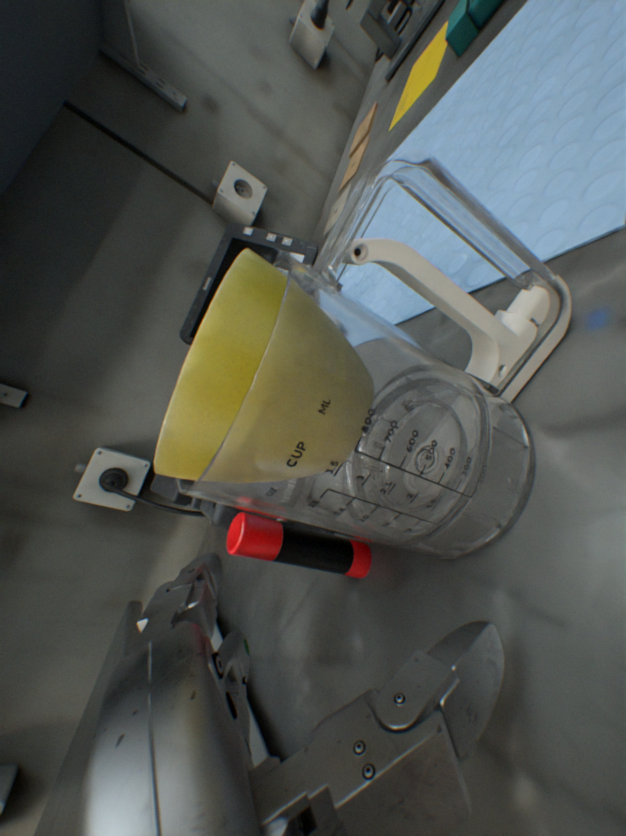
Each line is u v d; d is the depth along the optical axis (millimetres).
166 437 99
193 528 600
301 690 238
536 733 123
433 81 474
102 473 505
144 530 562
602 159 188
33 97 469
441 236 299
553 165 217
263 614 322
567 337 169
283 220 739
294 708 237
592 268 171
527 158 241
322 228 720
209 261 650
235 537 187
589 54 228
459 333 236
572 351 164
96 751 84
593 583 125
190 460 107
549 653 129
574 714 117
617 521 126
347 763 87
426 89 486
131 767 79
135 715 90
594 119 203
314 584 271
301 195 768
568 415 154
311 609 262
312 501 119
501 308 212
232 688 166
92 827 71
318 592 263
